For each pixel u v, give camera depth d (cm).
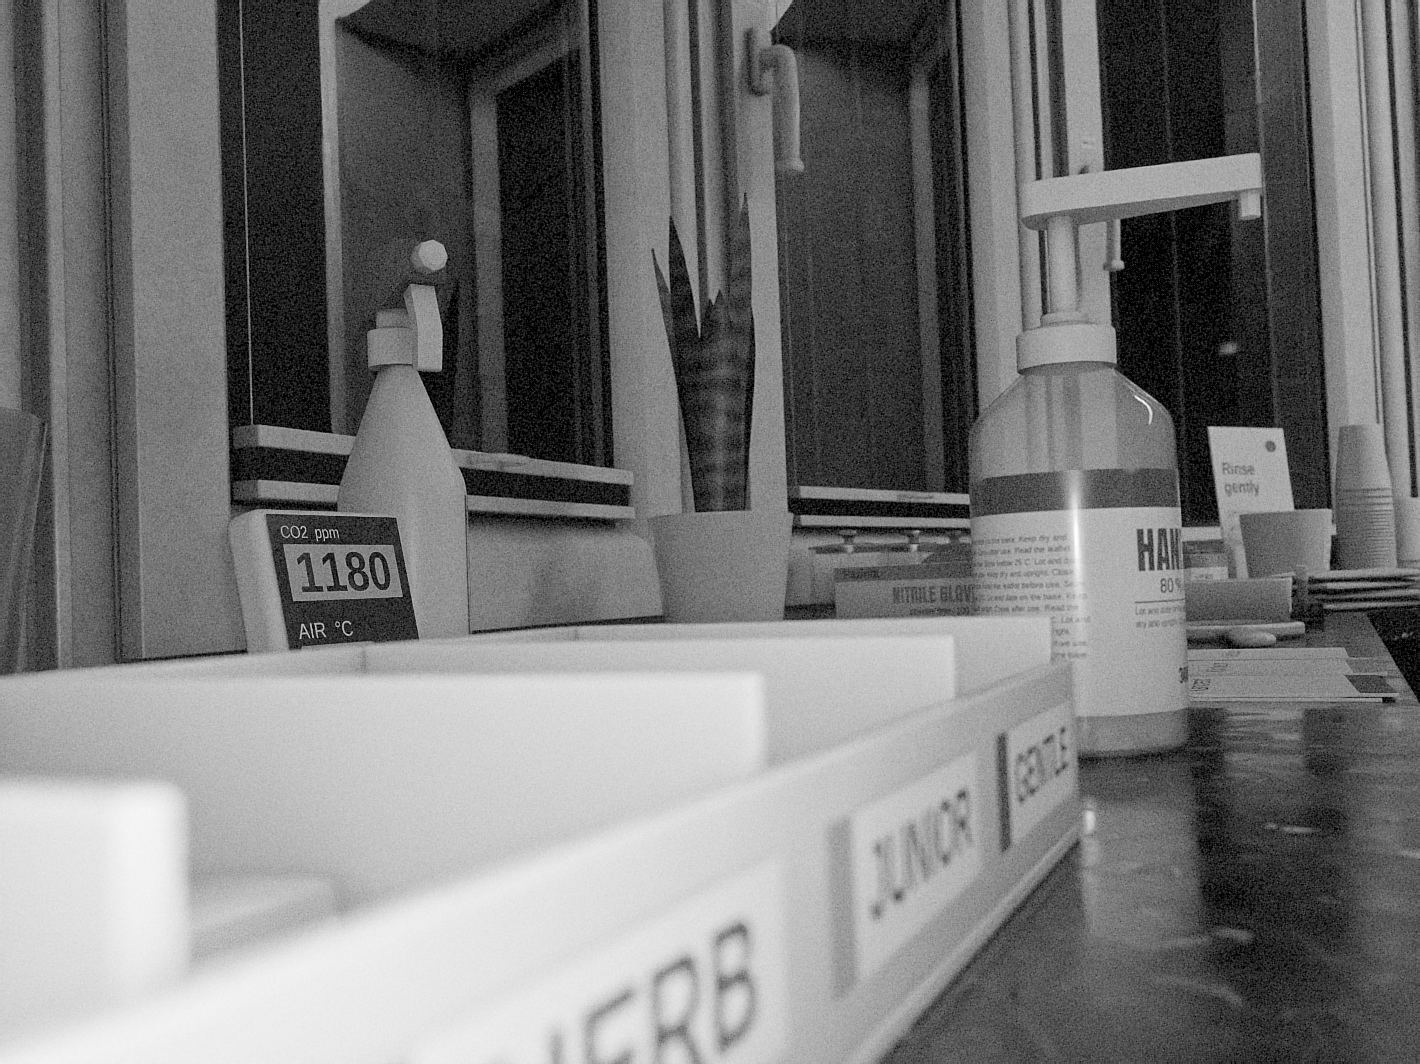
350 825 17.0
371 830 16.9
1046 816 26.9
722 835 12.9
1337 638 102.4
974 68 197.5
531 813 16.0
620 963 10.9
